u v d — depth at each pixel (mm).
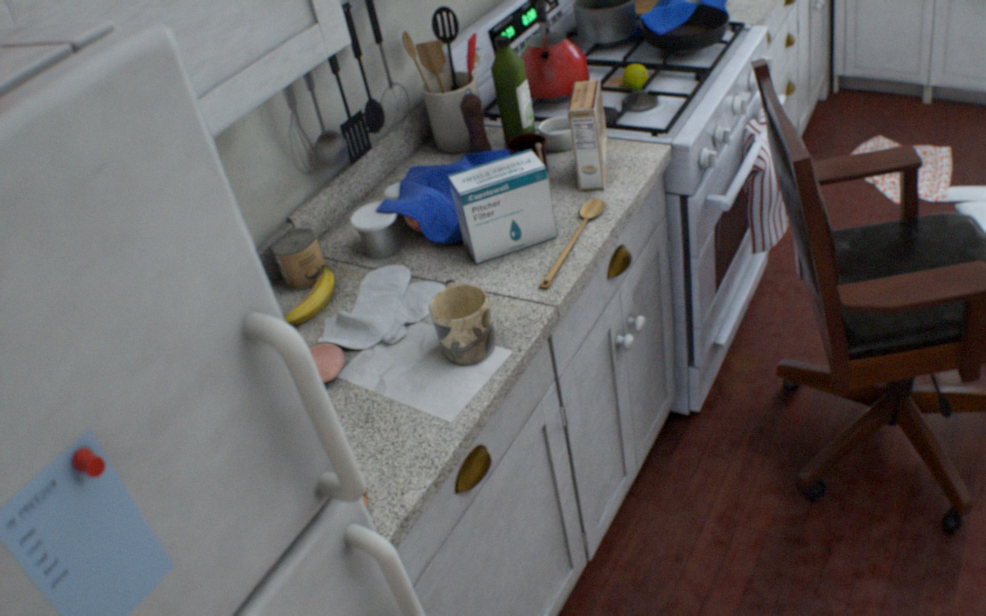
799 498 2110
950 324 1692
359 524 870
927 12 3366
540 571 1743
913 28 3452
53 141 497
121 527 595
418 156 2032
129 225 562
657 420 2228
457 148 1993
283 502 758
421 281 1611
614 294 1782
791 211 1674
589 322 1683
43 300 511
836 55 3723
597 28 2312
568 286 1516
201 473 662
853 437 2052
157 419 613
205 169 614
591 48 2320
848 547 1957
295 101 1599
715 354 2402
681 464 2285
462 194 1526
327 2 1265
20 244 489
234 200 648
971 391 2071
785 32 2841
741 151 2241
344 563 858
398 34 1935
